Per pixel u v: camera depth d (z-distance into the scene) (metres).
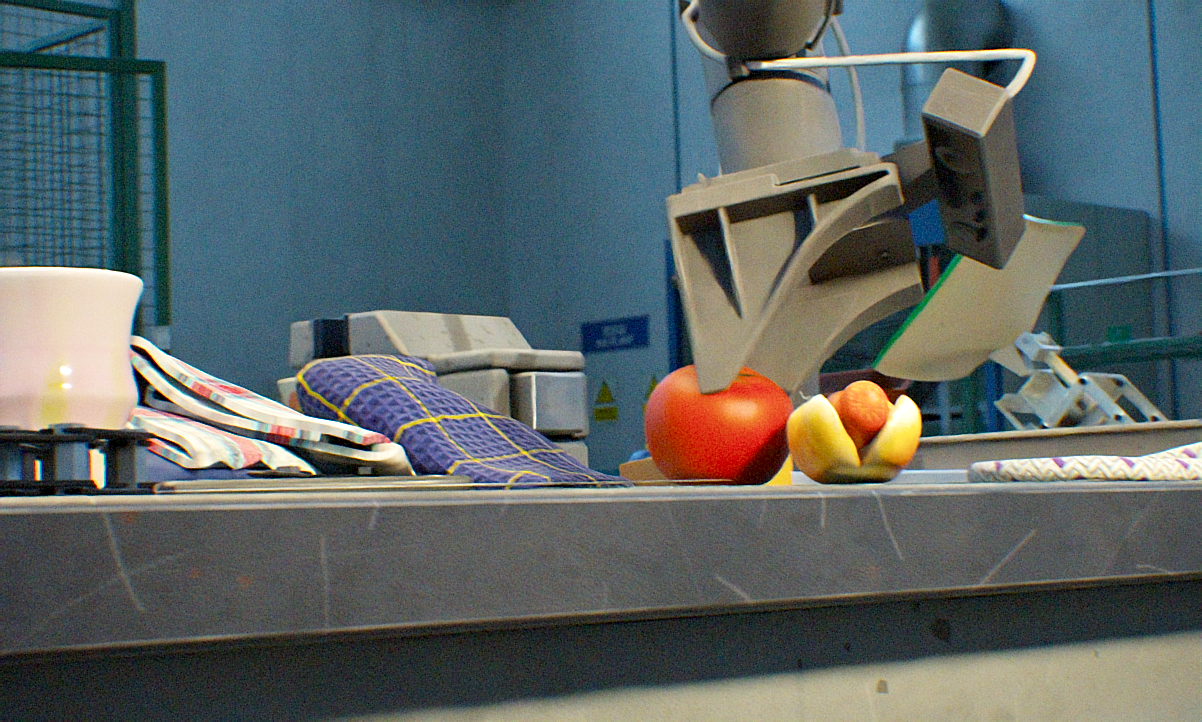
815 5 0.995
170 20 12.096
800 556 0.734
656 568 0.687
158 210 5.933
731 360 0.954
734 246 0.974
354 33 12.976
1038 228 1.762
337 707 0.653
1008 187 1.008
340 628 0.602
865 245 1.021
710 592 0.703
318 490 0.827
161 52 12.039
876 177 0.959
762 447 0.957
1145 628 0.951
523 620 0.649
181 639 0.567
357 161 12.914
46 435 0.614
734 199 0.964
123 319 0.848
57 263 11.492
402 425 1.051
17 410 0.818
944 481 1.358
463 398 1.092
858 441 0.866
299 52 12.687
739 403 0.954
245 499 0.586
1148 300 10.415
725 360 0.955
